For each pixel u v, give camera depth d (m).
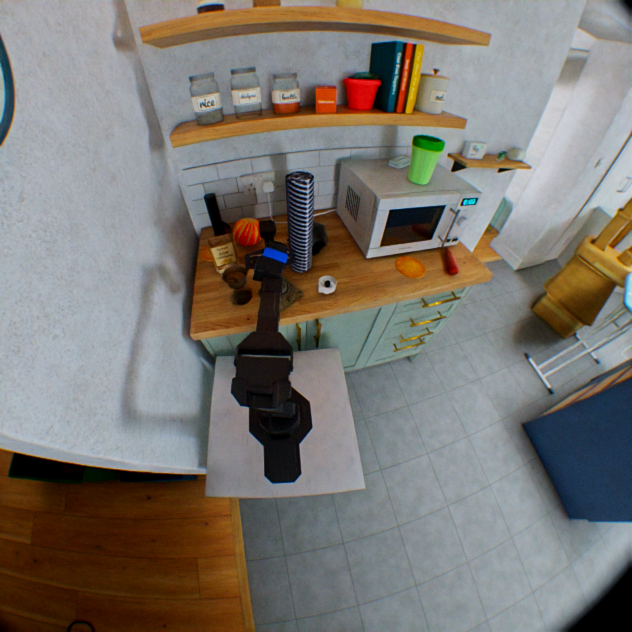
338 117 0.680
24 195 0.229
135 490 1.070
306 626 0.646
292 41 0.641
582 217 1.594
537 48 0.634
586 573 0.510
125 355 0.421
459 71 0.738
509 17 0.559
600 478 0.613
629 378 0.564
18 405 0.185
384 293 0.789
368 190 0.763
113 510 0.986
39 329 0.238
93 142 0.382
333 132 0.908
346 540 0.895
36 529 0.848
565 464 0.805
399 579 0.742
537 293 1.781
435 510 0.926
